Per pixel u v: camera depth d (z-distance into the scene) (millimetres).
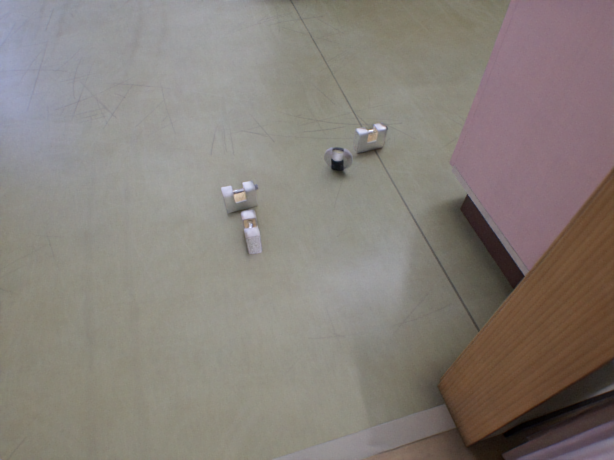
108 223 956
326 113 1179
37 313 829
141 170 1050
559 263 400
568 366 419
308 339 800
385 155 1085
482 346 571
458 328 815
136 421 717
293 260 901
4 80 1263
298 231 945
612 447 334
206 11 1489
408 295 854
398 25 1440
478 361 591
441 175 1045
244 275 879
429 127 1145
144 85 1245
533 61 647
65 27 1433
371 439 700
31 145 1100
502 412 561
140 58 1324
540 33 620
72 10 1499
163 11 1490
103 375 761
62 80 1260
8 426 710
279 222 960
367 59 1326
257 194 1008
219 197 1002
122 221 959
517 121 712
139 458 685
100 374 762
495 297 853
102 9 1501
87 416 721
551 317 428
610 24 516
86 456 685
